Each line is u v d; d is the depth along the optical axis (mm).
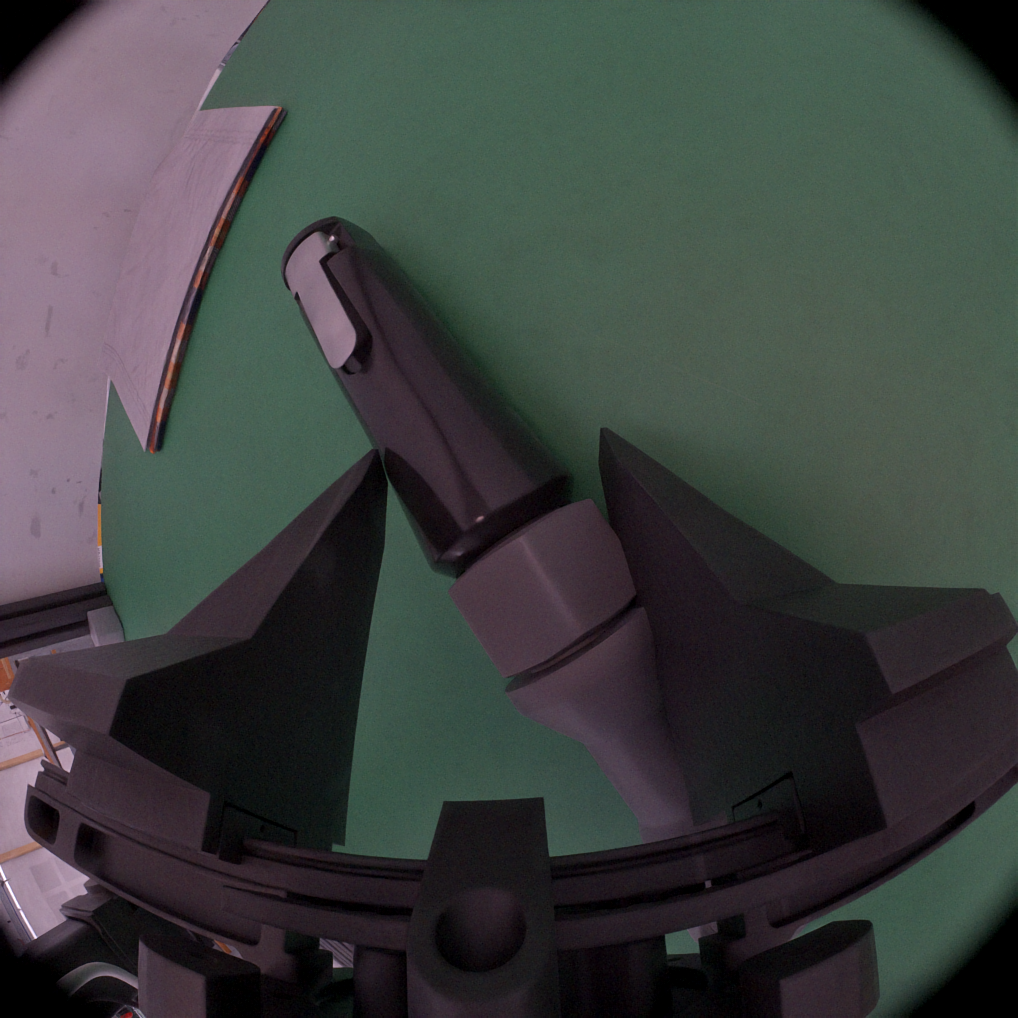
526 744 132
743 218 85
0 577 265
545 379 115
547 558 83
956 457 68
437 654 144
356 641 83
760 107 74
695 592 62
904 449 75
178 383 218
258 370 174
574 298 109
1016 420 57
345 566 80
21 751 4020
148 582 282
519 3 96
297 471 166
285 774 55
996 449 61
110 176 205
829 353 81
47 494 294
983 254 53
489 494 87
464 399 95
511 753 135
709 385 96
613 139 95
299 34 153
